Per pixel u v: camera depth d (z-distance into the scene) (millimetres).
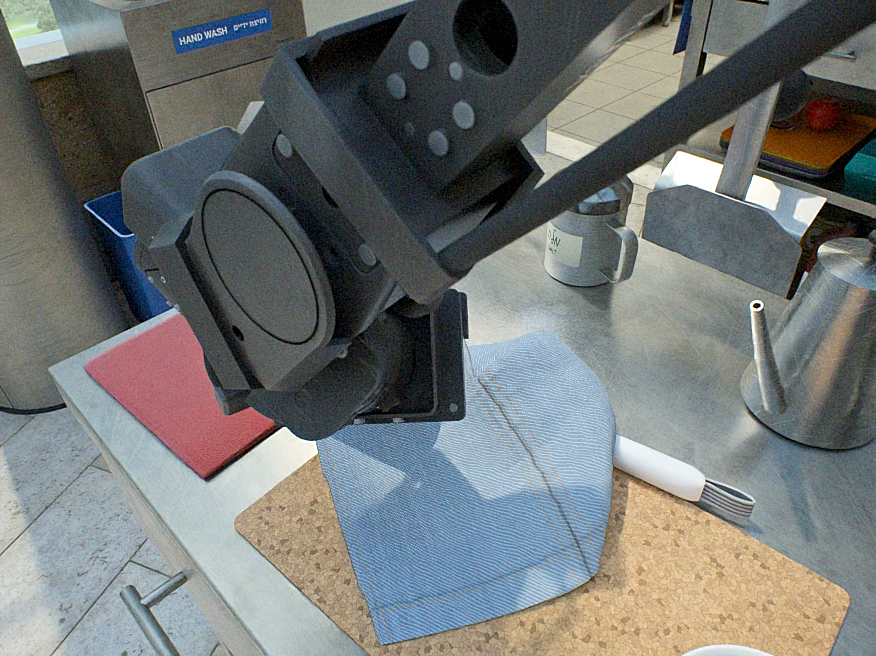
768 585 366
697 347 528
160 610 1274
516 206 127
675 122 96
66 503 1476
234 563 390
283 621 362
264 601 371
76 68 1749
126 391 499
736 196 482
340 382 249
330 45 150
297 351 194
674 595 364
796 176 1527
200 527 410
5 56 1338
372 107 160
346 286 181
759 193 485
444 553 385
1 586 1321
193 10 1478
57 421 1675
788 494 417
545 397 418
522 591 364
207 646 1217
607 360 520
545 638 348
